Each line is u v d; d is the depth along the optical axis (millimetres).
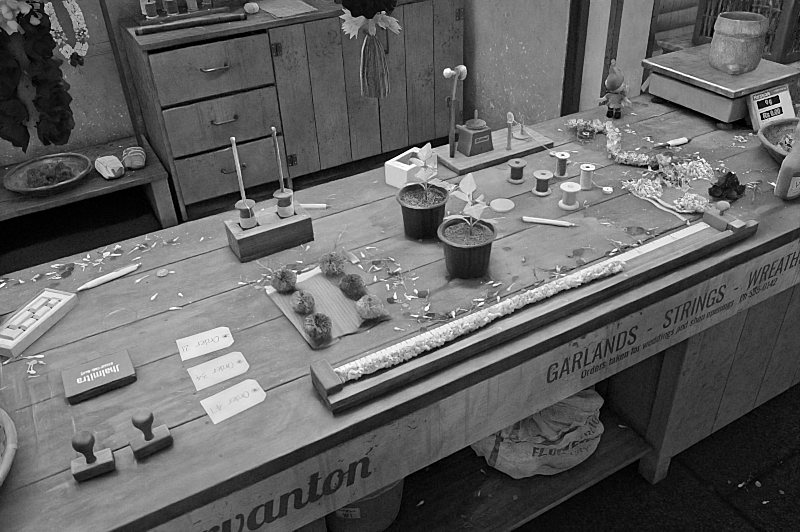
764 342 1747
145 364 1212
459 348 1172
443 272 1409
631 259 1399
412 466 1206
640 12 2571
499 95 3309
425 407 1146
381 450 1141
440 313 1292
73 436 976
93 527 935
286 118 3069
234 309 1333
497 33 3173
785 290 1666
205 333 1272
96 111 3110
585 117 2053
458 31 3299
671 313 1400
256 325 1293
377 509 1498
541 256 1443
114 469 1018
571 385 1339
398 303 1328
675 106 2098
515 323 1222
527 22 2964
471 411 1215
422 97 3376
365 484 1163
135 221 3099
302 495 1096
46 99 608
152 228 3040
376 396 1123
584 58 2728
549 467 1676
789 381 1959
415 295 1344
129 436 1070
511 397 1257
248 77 2894
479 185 1719
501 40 3163
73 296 1352
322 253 1487
